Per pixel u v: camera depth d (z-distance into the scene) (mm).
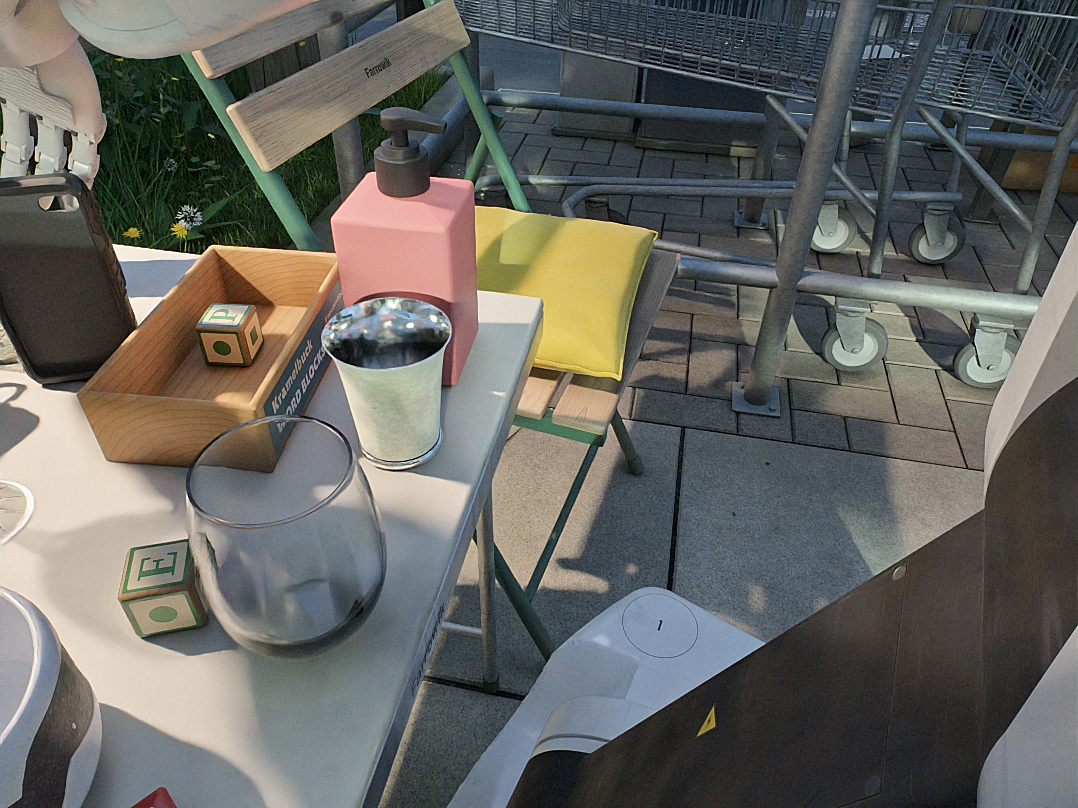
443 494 476
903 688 243
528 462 1365
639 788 380
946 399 1532
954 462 1385
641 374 1571
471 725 988
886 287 1298
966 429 1455
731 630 664
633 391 1533
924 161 2467
